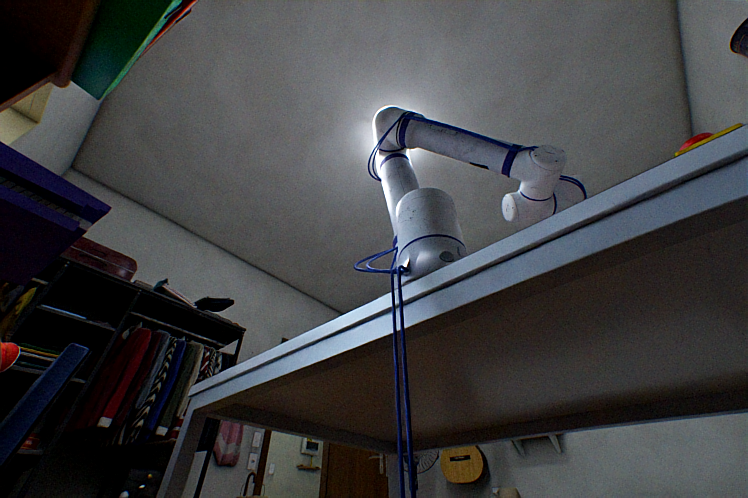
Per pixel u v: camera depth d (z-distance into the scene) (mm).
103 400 1969
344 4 1902
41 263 472
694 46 1950
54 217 411
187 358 2365
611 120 2429
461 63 2138
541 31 1998
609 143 2573
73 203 429
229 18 1961
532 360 826
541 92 2275
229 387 930
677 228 392
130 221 2961
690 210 380
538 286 488
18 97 405
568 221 465
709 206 370
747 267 528
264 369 849
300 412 1213
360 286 4119
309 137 2557
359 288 4154
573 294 593
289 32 2012
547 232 479
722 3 1592
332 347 704
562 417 1218
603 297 600
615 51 2082
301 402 1115
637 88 2255
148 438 2218
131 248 2867
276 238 3452
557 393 1026
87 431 1981
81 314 2393
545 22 1964
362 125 2478
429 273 619
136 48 447
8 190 387
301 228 3335
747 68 1663
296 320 3947
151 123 2475
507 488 2255
